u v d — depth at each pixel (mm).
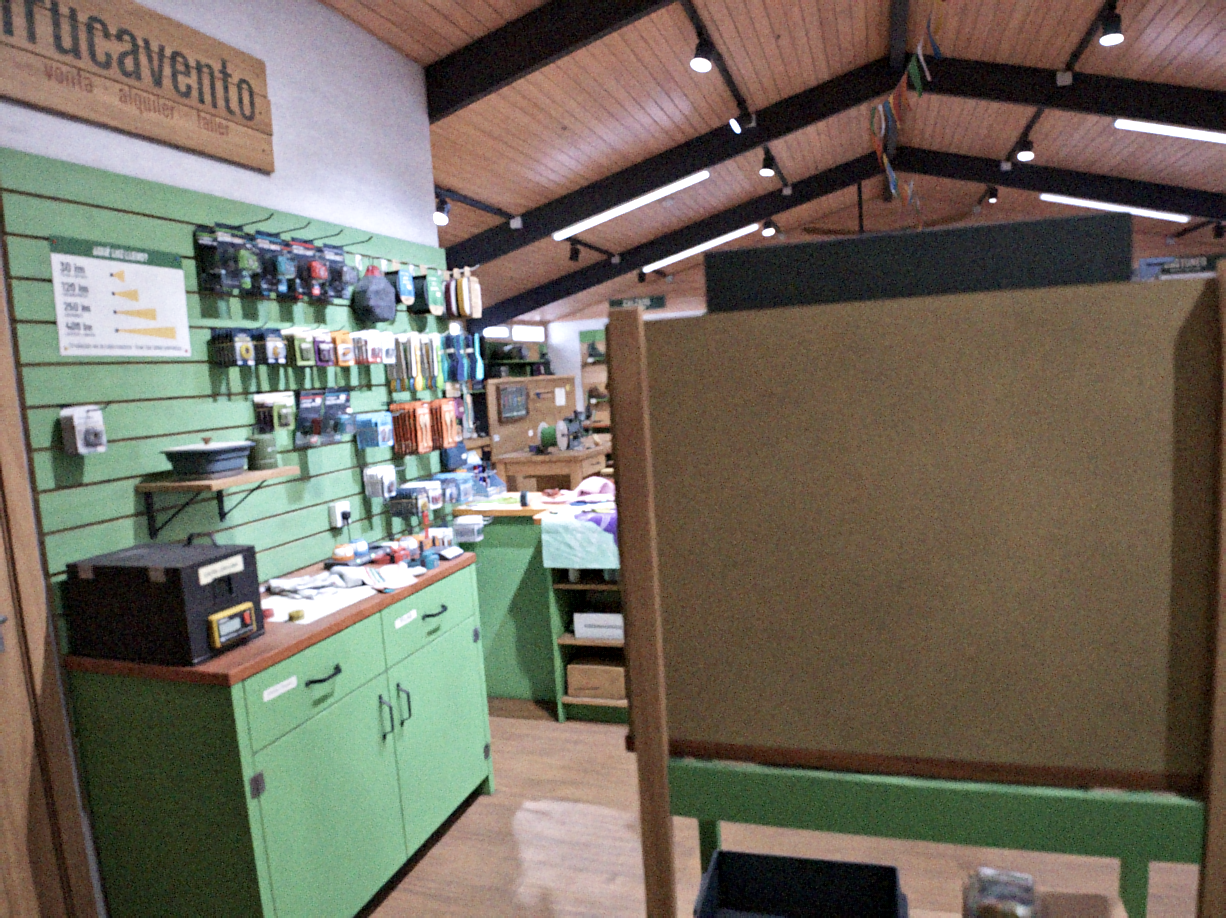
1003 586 1213
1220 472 1085
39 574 1833
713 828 1845
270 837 1810
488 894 2280
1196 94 4653
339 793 2051
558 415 7196
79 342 1936
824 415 1266
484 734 2811
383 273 3160
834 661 1308
